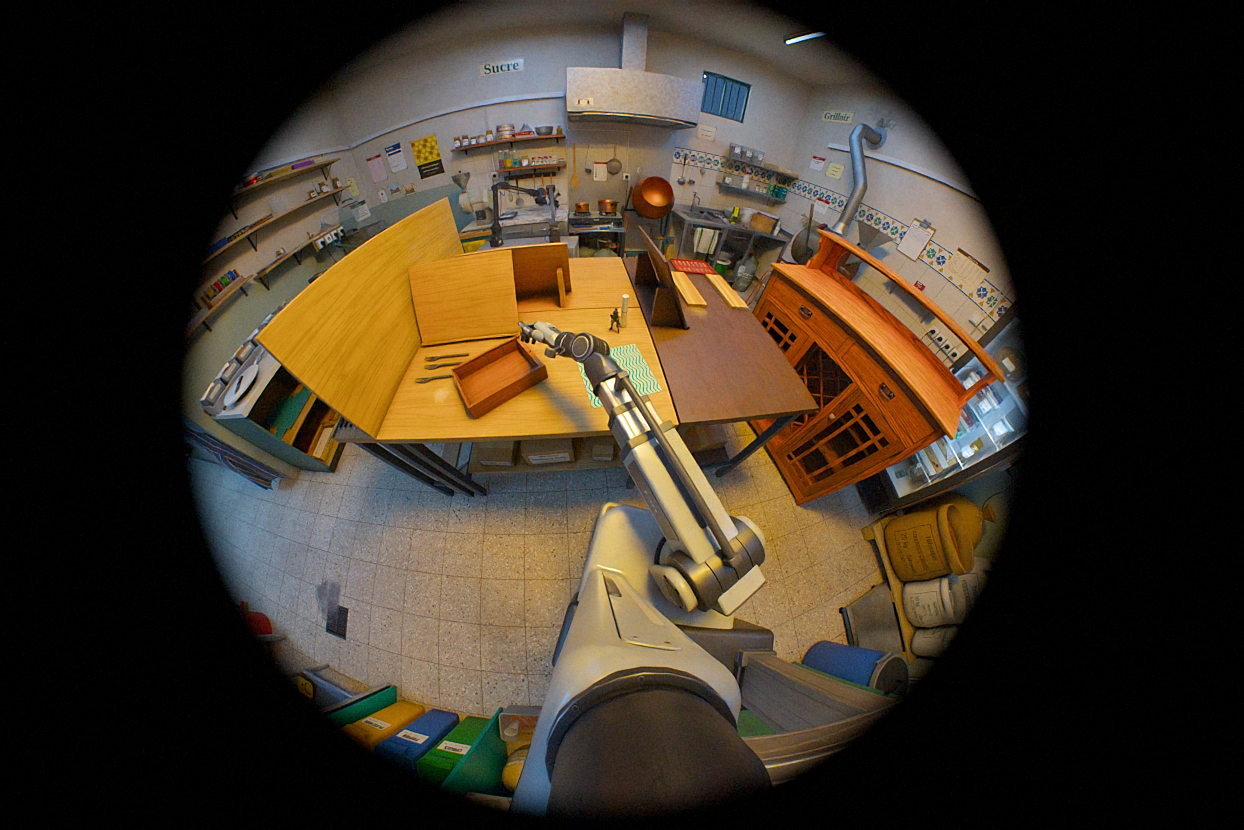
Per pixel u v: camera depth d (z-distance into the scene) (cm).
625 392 45.5
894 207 100.8
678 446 39.4
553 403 72.4
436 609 91.2
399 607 87.4
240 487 98.0
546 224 208.3
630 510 51.6
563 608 99.6
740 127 167.1
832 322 89.0
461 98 127.8
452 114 138.3
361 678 56.1
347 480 126.7
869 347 74.5
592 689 5.1
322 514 108.4
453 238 109.5
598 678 5.6
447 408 69.8
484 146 172.9
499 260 77.3
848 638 74.8
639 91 118.4
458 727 49.0
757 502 133.8
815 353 118.7
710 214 246.2
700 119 165.4
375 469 135.0
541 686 74.4
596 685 5.3
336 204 137.3
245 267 68.1
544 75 125.9
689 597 28.3
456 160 177.8
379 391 65.1
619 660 6.4
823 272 116.1
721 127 170.1
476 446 125.4
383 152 144.6
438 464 89.1
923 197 74.0
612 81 111.4
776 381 81.4
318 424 139.0
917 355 71.7
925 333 104.4
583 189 228.1
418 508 123.7
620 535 48.2
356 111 98.0
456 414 68.7
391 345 71.1
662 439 36.7
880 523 106.7
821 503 130.2
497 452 115.8
